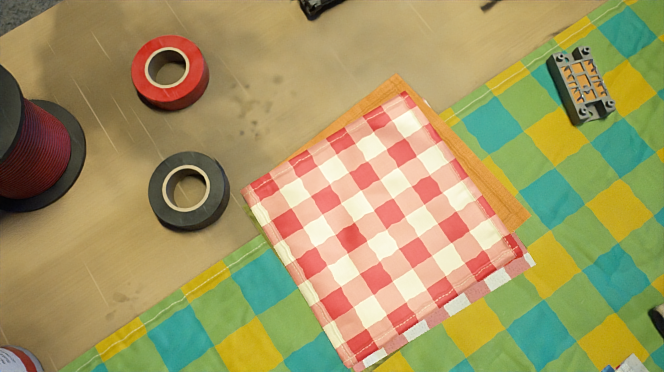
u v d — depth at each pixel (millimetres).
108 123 409
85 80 418
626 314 363
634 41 416
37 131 355
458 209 380
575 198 385
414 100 405
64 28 431
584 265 372
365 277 369
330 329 362
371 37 423
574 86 392
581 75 396
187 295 373
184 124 407
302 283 370
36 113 361
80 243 385
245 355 362
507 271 370
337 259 372
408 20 426
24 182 364
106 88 416
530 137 397
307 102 410
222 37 426
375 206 382
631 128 398
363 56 419
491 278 369
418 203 381
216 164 379
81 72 420
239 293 372
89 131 407
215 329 366
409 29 424
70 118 406
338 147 394
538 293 368
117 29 429
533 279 371
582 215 381
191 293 373
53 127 379
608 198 385
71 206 393
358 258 372
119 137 406
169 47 403
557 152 394
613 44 416
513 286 370
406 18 427
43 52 426
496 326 363
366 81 413
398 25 425
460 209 380
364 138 396
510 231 376
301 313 368
